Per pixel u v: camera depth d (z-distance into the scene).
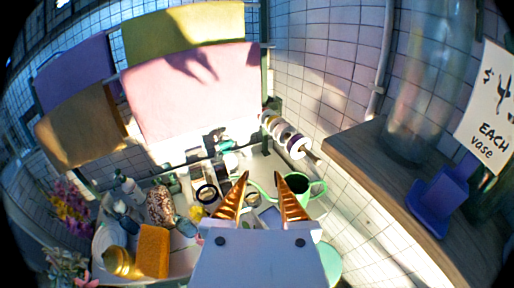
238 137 0.789
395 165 0.150
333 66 0.368
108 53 0.263
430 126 0.180
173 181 0.618
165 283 0.402
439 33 0.099
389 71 0.231
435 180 0.082
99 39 0.213
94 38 0.199
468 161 0.050
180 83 0.378
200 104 0.443
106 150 0.331
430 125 0.179
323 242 0.565
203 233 0.092
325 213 0.545
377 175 0.141
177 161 0.687
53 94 0.162
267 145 0.825
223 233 0.077
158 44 0.343
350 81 0.336
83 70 0.224
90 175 0.438
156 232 0.360
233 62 0.418
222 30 0.416
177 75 0.361
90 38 0.189
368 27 0.227
